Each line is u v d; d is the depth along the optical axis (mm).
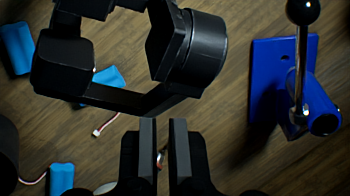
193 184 179
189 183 182
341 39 789
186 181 183
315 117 653
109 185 875
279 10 752
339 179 823
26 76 761
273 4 746
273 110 832
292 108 672
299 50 546
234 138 865
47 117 802
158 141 850
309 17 485
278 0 743
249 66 795
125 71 775
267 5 745
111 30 738
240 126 853
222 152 877
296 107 651
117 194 177
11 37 706
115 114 810
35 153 834
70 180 847
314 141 888
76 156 847
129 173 193
